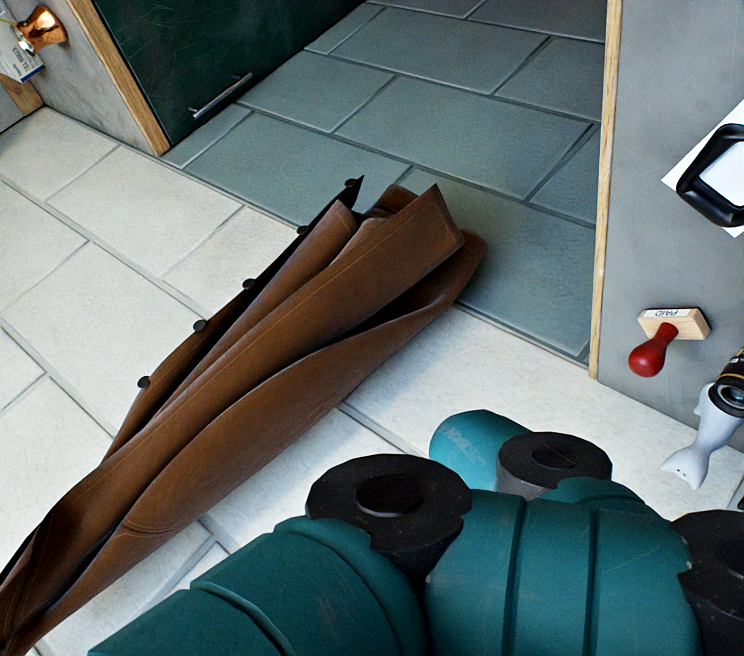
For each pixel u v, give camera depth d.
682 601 0.088
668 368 0.691
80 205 1.346
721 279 0.559
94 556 0.708
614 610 0.089
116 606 0.775
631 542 0.095
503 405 0.819
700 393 0.657
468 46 1.370
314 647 0.083
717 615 0.085
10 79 1.596
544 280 0.930
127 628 0.087
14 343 1.120
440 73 1.332
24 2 1.275
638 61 0.471
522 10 1.411
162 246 1.193
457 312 0.930
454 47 1.381
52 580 0.679
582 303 0.889
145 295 1.119
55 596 0.690
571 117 1.148
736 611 0.084
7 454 0.967
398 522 0.102
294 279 0.804
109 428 0.955
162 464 0.713
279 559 0.094
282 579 0.089
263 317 0.789
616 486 0.169
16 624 0.659
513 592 0.095
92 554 0.707
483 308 0.925
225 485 0.744
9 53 1.399
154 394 0.766
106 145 1.478
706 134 0.475
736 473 0.700
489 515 0.103
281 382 0.728
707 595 0.086
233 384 0.736
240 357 0.744
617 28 0.466
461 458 0.198
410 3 1.554
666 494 0.704
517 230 1.004
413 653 0.094
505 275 0.953
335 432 0.854
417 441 0.816
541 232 0.990
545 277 0.933
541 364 0.843
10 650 0.661
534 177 1.069
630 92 0.493
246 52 1.428
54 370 1.060
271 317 0.755
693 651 0.087
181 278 1.122
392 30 1.493
